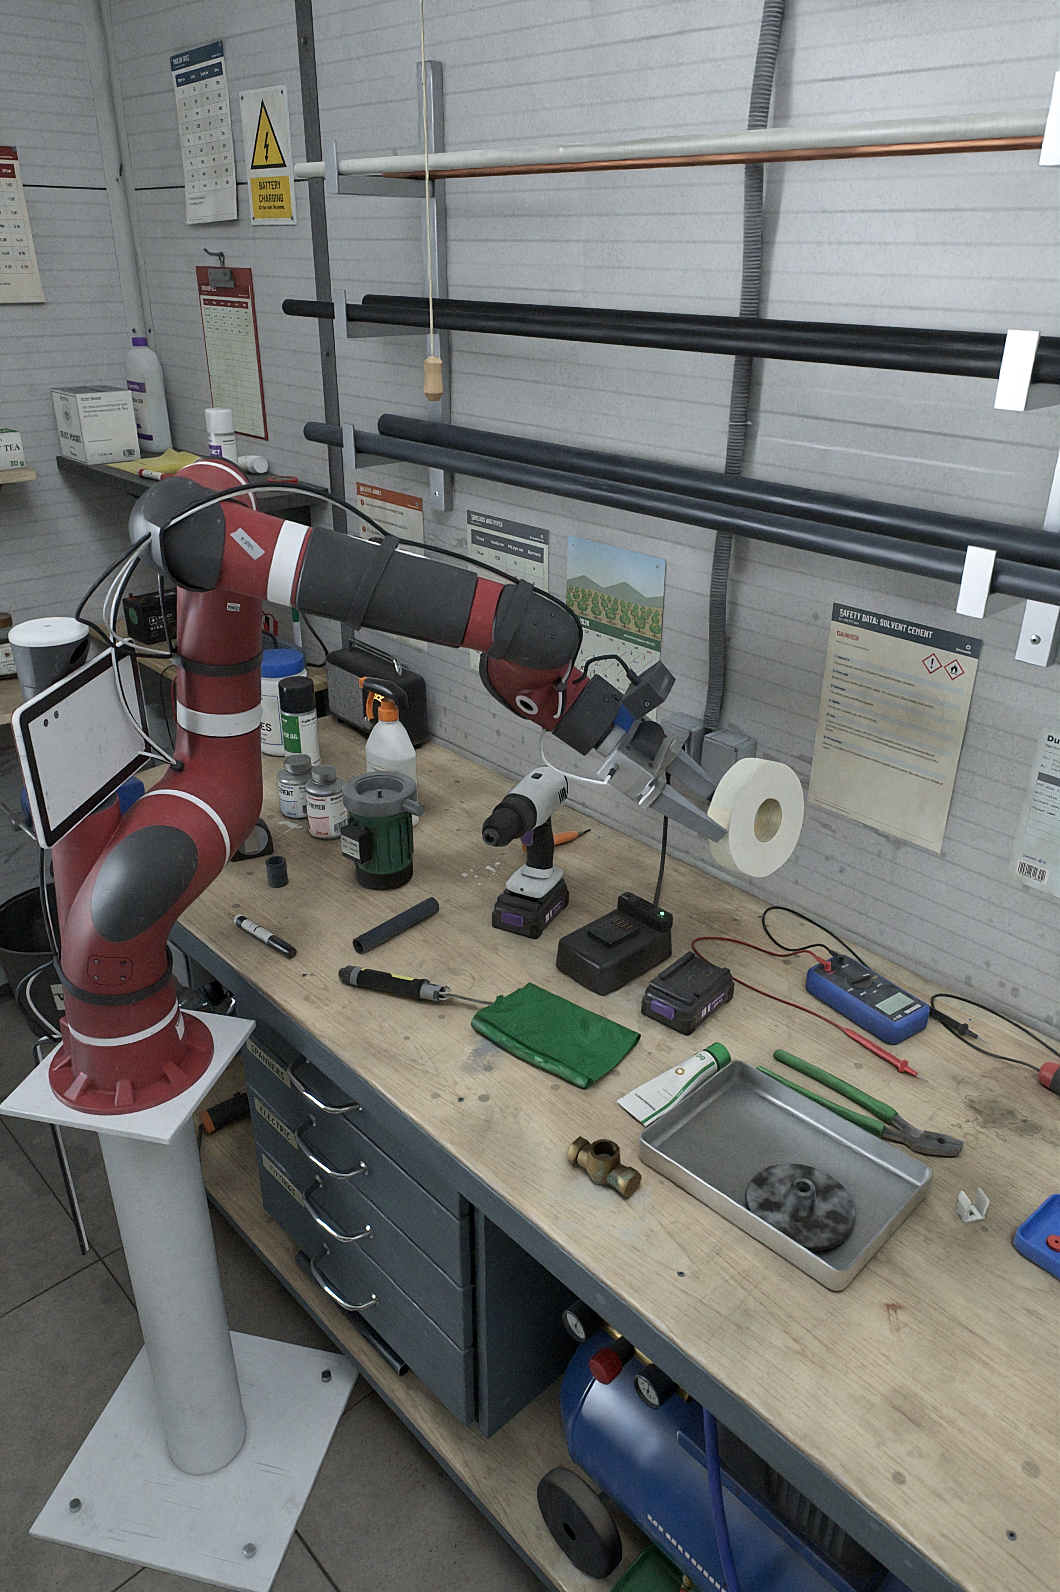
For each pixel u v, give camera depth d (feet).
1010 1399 3.199
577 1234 3.715
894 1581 3.888
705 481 4.851
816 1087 4.382
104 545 8.938
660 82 4.678
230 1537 5.605
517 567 6.259
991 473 4.161
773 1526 4.032
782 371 4.671
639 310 5.115
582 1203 3.836
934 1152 4.037
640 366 5.208
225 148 7.076
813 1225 3.694
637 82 4.759
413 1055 4.527
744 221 4.487
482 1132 4.138
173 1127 4.517
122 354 8.540
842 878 5.255
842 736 5.000
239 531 3.742
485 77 5.362
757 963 5.140
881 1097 4.335
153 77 7.453
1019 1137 4.148
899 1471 3.006
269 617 8.541
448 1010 4.796
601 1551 4.660
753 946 5.246
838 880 5.276
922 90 3.928
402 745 6.065
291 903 5.559
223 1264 7.151
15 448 7.883
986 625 4.356
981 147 3.682
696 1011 4.642
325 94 6.243
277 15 6.338
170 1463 5.941
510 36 5.178
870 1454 3.048
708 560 5.263
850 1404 3.179
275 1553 5.539
